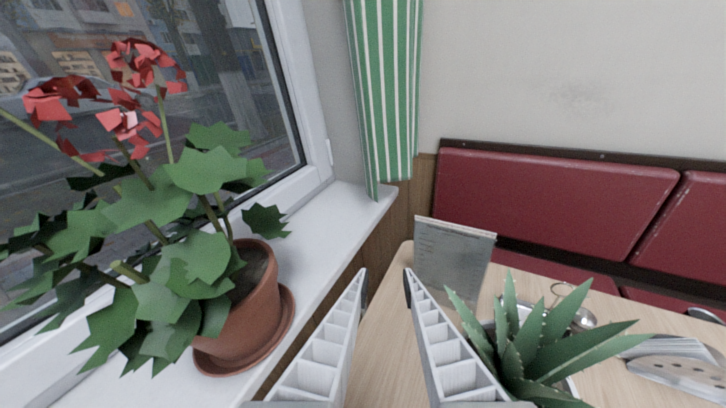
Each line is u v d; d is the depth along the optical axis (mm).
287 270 446
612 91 659
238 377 297
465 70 787
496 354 286
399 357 418
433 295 521
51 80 124
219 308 212
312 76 554
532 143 815
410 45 415
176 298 180
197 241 197
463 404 54
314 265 453
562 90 705
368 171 465
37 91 122
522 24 667
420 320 92
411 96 465
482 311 482
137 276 168
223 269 191
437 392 60
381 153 520
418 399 365
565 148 761
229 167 188
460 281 481
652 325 439
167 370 309
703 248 686
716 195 623
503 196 876
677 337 359
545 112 752
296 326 358
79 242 185
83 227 192
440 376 67
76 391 295
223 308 213
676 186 664
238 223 446
